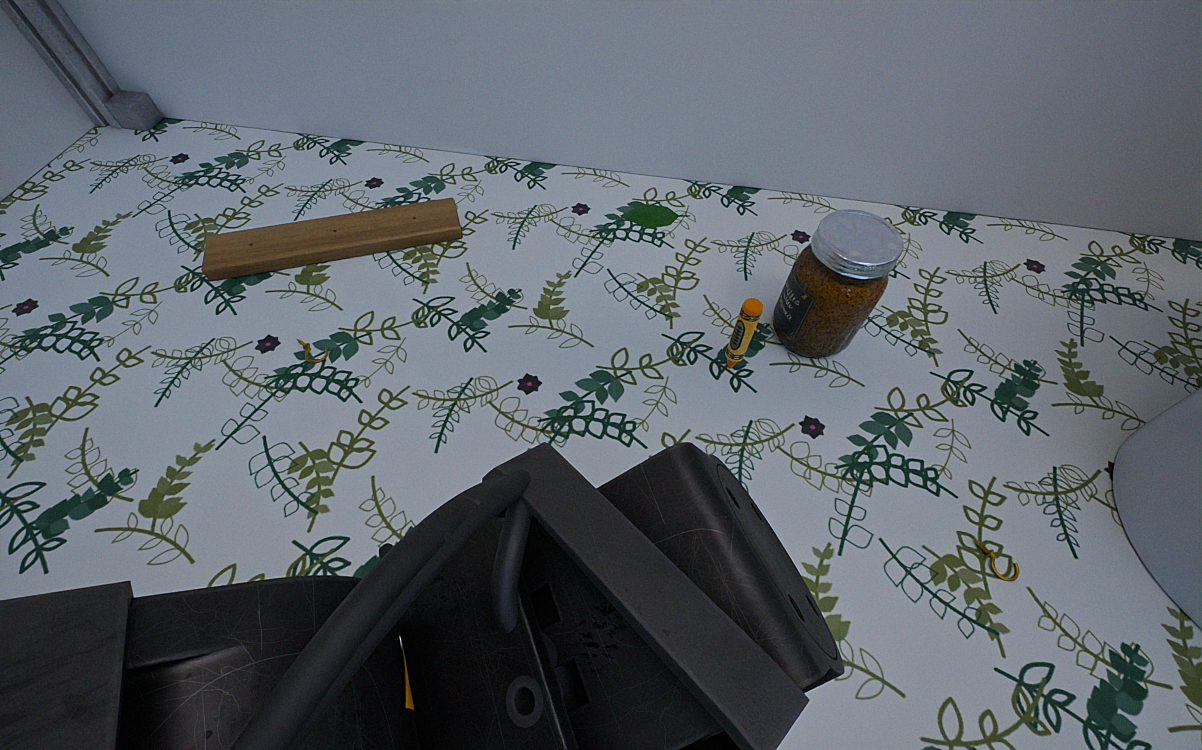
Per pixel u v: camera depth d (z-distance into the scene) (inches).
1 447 18.28
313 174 27.04
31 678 2.42
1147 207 24.59
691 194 26.75
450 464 18.26
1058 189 24.59
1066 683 14.91
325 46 24.81
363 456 18.36
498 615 4.26
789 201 26.59
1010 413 19.87
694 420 19.43
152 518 17.01
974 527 17.38
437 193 26.39
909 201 26.31
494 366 20.60
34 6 24.25
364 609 2.69
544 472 4.68
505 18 22.53
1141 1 18.67
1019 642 15.48
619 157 26.97
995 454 18.89
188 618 3.04
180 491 17.53
